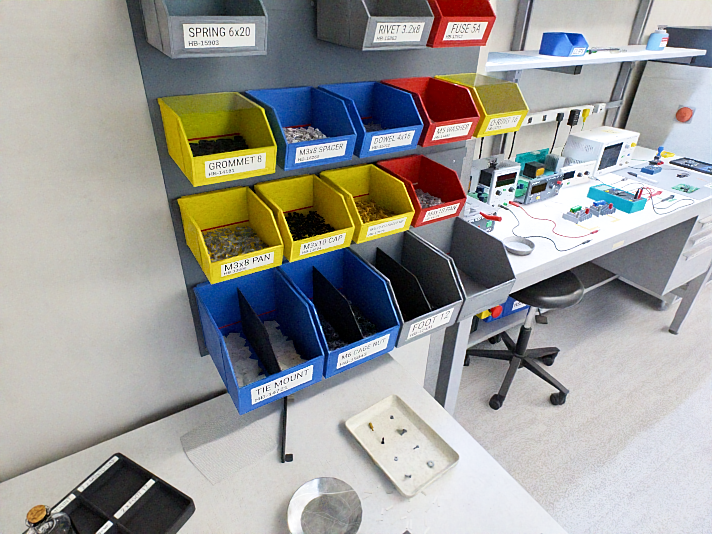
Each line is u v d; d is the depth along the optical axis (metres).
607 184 1.874
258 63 0.635
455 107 0.750
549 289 1.759
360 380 0.882
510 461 1.750
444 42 0.624
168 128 0.572
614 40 2.199
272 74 0.653
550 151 2.144
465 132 0.722
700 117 2.205
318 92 0.659
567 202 1.695
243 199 0.702
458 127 0.704
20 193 0.557
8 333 0.624
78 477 0.693
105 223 0.627
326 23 0.621
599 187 1.720
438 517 0.651
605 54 1.767
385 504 0.666
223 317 0.784
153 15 0.477
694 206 1.713
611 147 1.897
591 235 1.457
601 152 1.867
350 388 0.863
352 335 0.765
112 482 0.683
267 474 0.704
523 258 1.316
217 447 0.744
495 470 0.718
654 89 2.344
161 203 0.655
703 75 2.152
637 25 2.201
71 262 0.626
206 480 0.693
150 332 0.741
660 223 1.631
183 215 0.648
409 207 0.737
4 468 0.712
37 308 0.629
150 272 0.694
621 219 1.570
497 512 0.659
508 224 1.516
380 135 0.629
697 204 1.720
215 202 0.679
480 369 2.185
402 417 0.802
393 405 0.824
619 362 2.248
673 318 2.574
